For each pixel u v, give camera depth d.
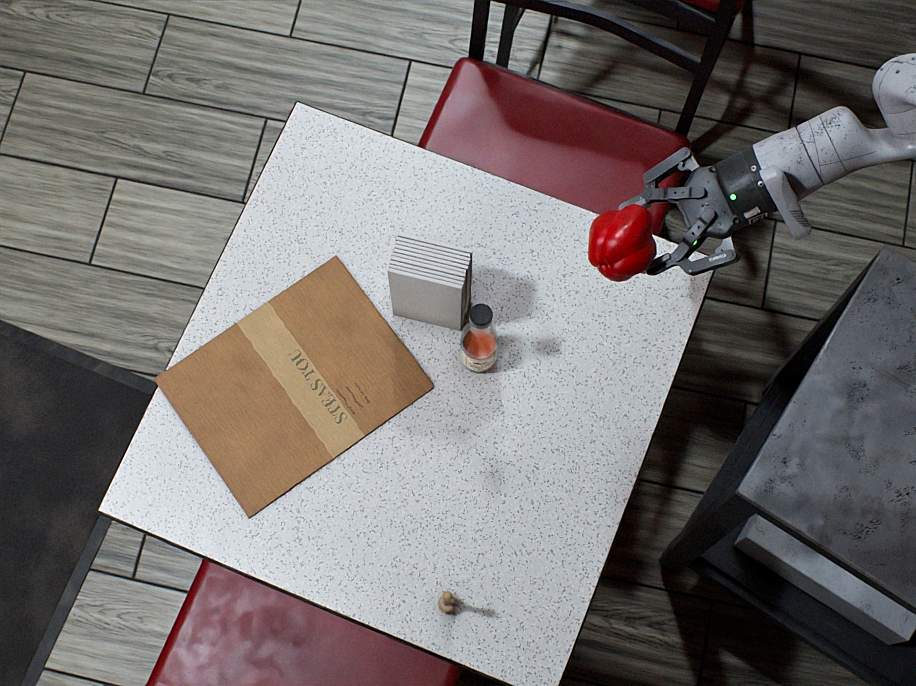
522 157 2.046
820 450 1.688
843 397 1.709
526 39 2.645
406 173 1.743
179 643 1.828
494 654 1.559
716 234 1.425
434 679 1.814
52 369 2.437
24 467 2.382
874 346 1.729
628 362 1.666
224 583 1.853
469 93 2.079
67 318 2.472
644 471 2.385
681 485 2.377
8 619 2.301
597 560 1.592
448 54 2.635
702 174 1.434
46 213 2.535
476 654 1.559
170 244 2.515
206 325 1.681
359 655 1.824
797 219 1.362
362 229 1.719
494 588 1.582
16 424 2.406
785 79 2.618
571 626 1.569
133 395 2.422
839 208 2.536
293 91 2.611
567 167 2.041
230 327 1.676
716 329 2.464
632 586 2.323
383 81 2.617
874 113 2.597
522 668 1.554
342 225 1.721
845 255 2.507
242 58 2.633
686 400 2.424
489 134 2.058
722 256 1.419
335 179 1.740
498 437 1.637
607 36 2.647
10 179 2.556
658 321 1.682
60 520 2.353
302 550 1.596
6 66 2.631
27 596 2.313
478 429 1.640
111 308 2.477
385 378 1.656
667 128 2.108
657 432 2.406
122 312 2.475
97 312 2.475
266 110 2.599
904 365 1.721
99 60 2.633
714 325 2.466
